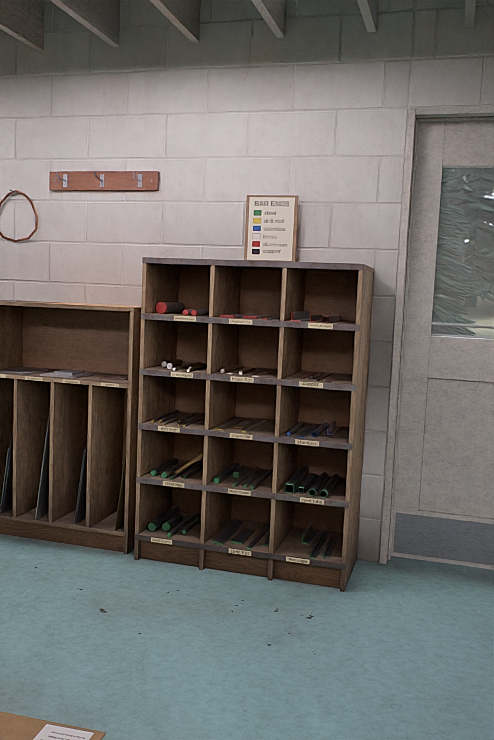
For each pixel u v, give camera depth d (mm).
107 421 3466
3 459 3668
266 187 3345
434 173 3224
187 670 2324
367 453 3323
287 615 2757
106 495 3511
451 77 3086
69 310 3666
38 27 3533
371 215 3226
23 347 3757
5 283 3764
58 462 3433
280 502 3144
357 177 3229
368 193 3222
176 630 2595
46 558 3228
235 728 2024
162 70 3437
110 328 3612
